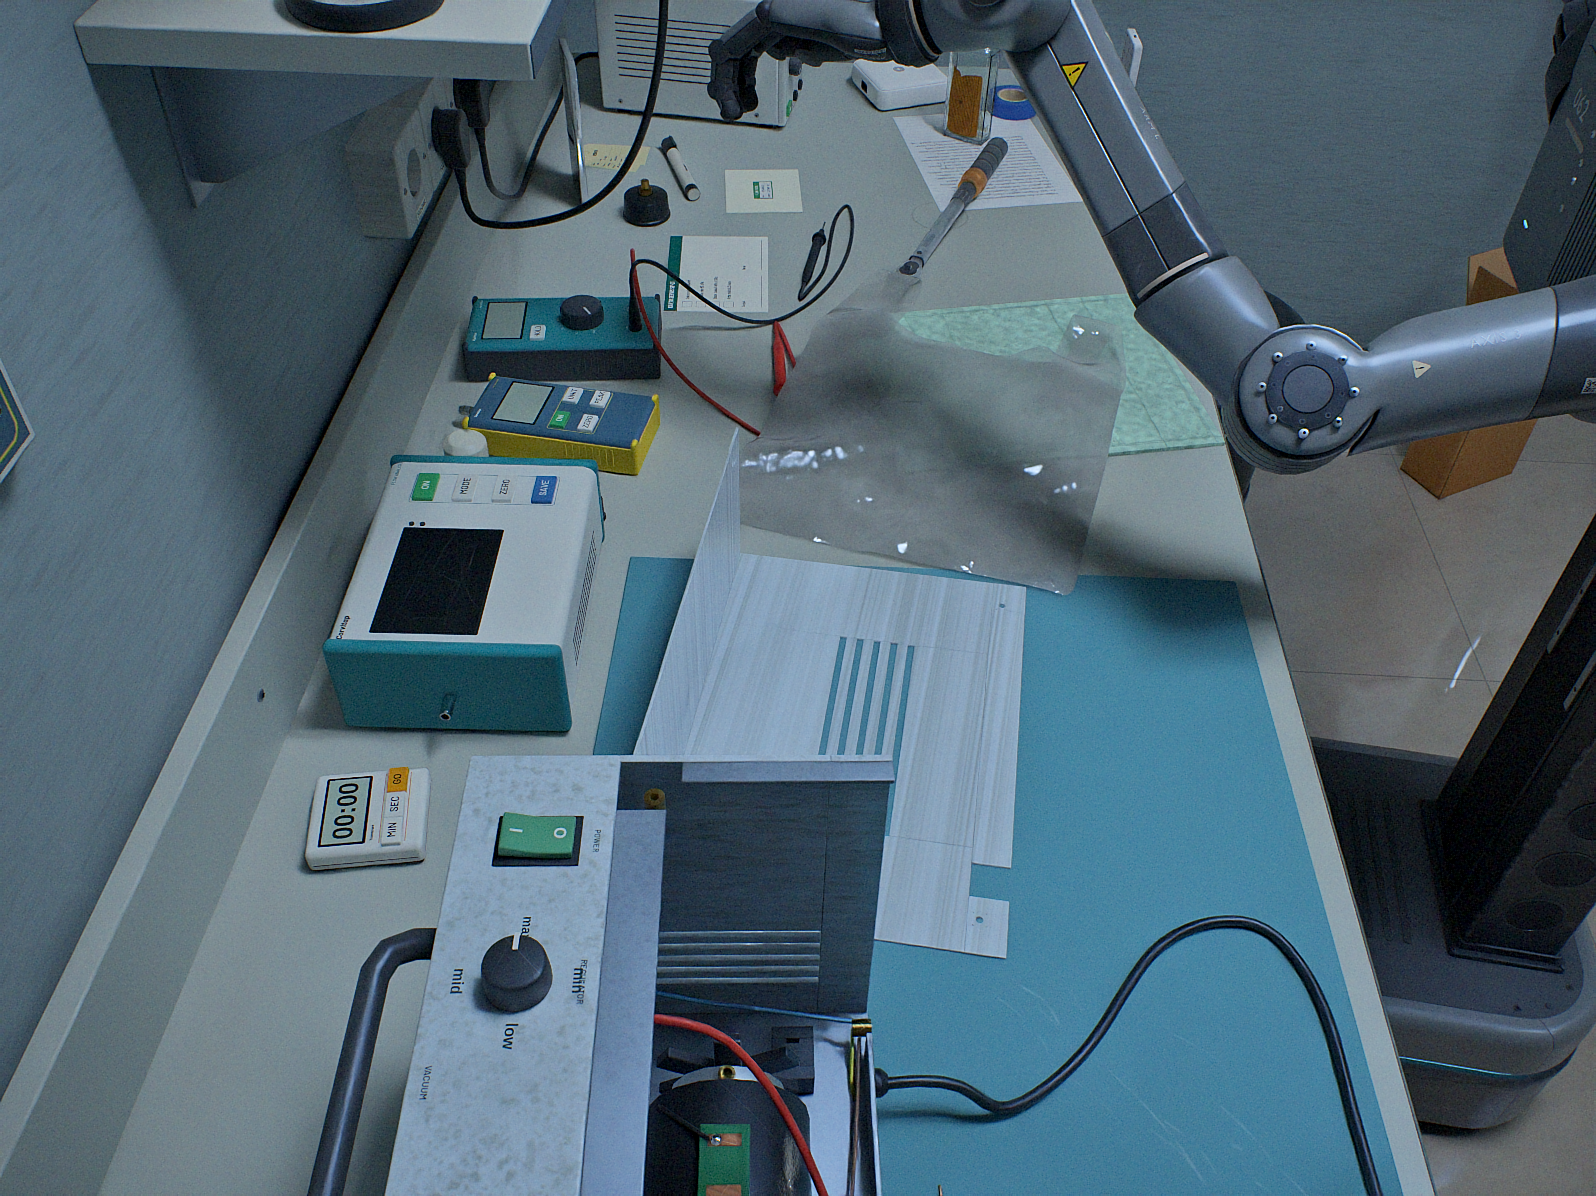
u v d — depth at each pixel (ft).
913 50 3.174
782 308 4.576
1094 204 3.199
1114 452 4.030
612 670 3.377
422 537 3.311
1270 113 8.065
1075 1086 2.625
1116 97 3.147
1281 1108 2.601
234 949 2.818
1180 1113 2.590
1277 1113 2.594
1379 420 3.001
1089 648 3.463
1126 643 3.478
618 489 3.890
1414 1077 5.339
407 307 3.952
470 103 4.189
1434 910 5.440
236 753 2.946
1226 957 2.833
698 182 5.186
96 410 2.494
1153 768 3.188
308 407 3.488
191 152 2.786
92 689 2.527
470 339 4.180
